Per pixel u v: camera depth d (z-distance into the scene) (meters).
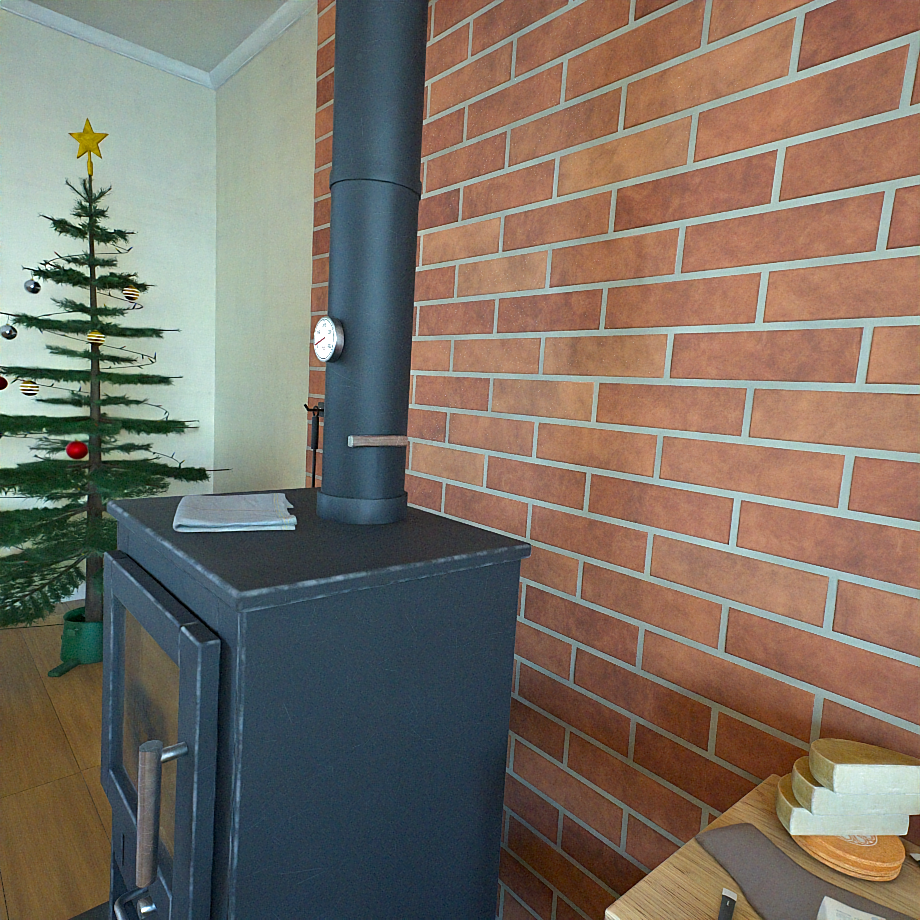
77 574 2.241
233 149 2.986
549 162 1.090
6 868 1.419
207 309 3.210
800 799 0.669
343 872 0.750
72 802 1.628
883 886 0.640
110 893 1.064
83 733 1.924
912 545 0.714
